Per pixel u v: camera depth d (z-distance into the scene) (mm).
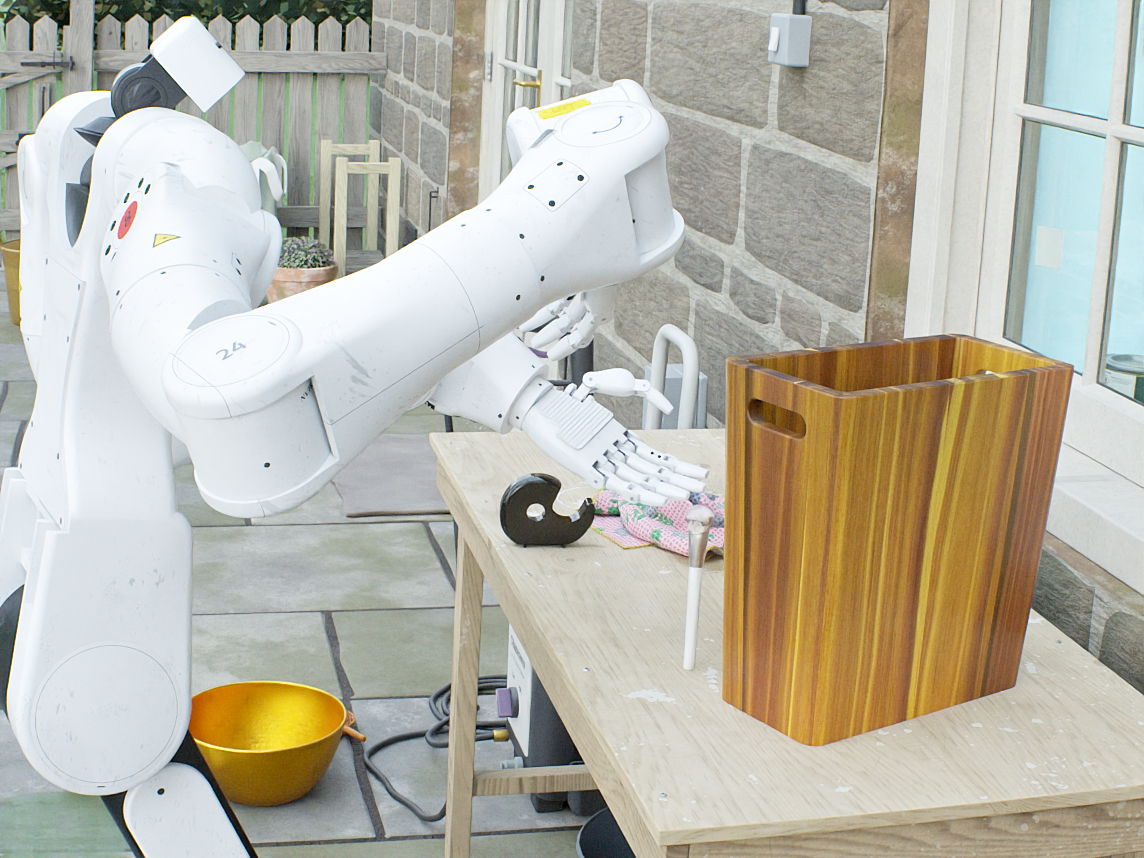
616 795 1542
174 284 1072
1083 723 1607
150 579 1428
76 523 1385
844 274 2568
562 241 1101
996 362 1677
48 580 1384
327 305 1028
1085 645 1897
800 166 2739
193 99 1376
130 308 1076
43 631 1392
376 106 7962
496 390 1667
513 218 1090
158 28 7353
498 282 1071
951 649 1610
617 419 3849
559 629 1787
